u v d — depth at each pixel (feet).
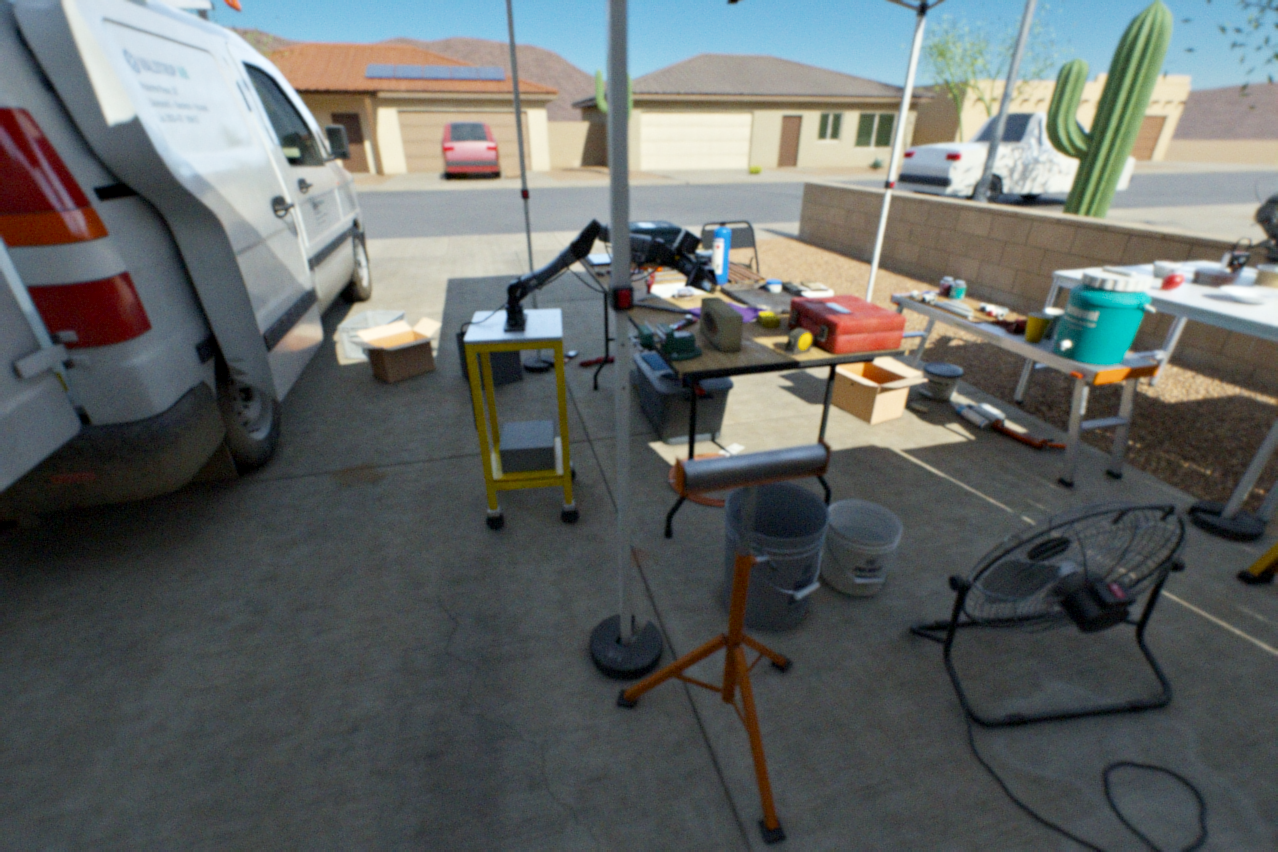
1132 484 8.017
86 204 5.199
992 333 8.784
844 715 4.844
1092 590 4.451
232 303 6.804
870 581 5.884
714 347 5.901
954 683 4.891
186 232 6.373
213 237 6.460
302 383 11.322
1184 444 9.044
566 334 14.057
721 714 4.855
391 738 4.667
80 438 5.521
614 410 10.191
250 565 6.544
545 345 6.103
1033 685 5.104
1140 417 9.908
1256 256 11.085
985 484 8.024
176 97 6.149
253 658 5.382
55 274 5.016
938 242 18.782
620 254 3.680
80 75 5.135
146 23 5.987
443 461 8.615
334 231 13.603
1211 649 5.456
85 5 5.020
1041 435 9.320
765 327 6.487
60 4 4.916
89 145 5.507
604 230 5.995
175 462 6.029
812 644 5.518
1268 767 4.441
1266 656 5.382
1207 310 7.434
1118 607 4.386
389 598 6.074
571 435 9.350
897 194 20.326
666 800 4.229
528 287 6.201
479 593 6.138
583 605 5.979
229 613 5.888
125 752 4.565
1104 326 7.272
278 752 4.563
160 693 5.047
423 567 6.508
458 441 9.174
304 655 5.412
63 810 4.174
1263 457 6.669
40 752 4.567
